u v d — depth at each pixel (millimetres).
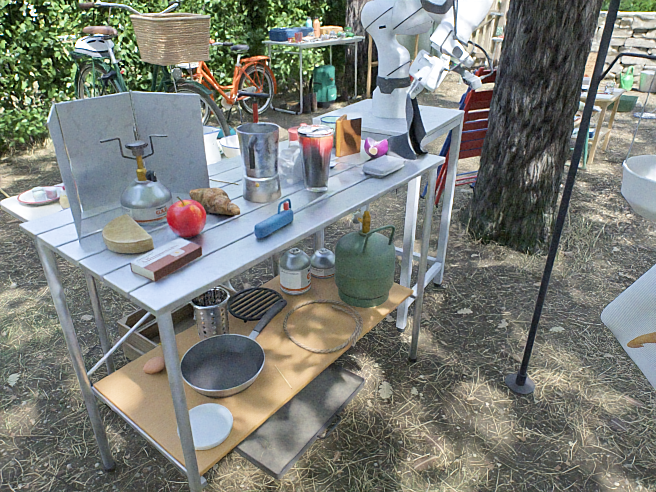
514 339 1927
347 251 1509
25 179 3521
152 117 1120
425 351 1862
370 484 1343
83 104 1029
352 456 1446
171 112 1106
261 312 1550
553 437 1508
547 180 2445
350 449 1467
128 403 1211
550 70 2230
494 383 1713
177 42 2779
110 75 3409
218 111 2869
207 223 1045
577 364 1802
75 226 942
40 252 1064
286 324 1484
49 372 1761
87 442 1491
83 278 2329
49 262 1080
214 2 4944
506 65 2324
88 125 1050
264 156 1094
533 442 1491
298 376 1295
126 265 894
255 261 915
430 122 1728
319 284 1696
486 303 2146
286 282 1621
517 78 2285
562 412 1597
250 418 1169
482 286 2269
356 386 1688
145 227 1027
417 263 2456
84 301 2158
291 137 1425
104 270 871
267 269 2403
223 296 1426
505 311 2092
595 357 1830
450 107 5662
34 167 3756
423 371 1764
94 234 997
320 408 1600
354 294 1543
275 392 1244
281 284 1648
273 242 967
